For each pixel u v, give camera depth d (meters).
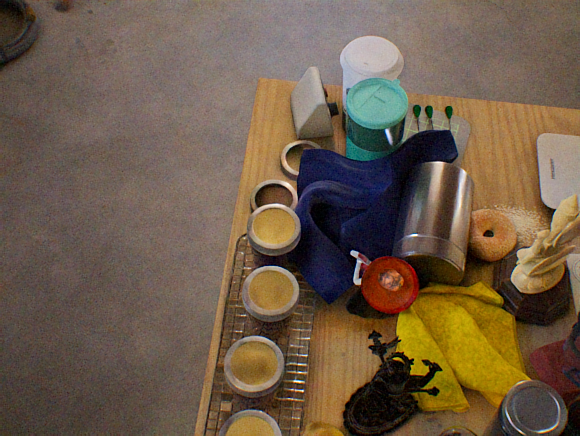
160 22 2.769
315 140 1.399
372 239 1.254
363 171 1.279
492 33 2.808
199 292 2.186
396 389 1.025
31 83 2.586
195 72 2.644
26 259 2.221
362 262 1.190
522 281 1.190
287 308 1.084
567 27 2.842
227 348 1.153
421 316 1.167
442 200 1.209
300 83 1.394
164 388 2.028
